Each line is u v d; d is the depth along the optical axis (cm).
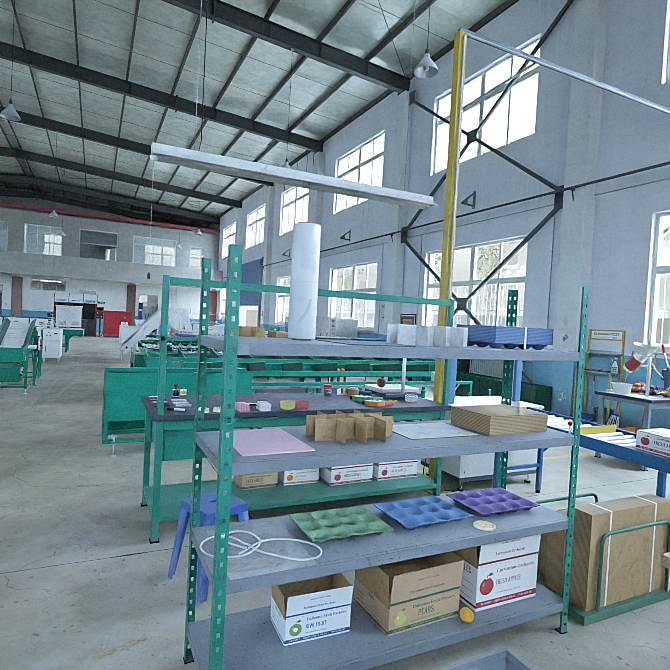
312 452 190.5
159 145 353.3
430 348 205.5
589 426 383.4
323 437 209.9
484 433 241.5
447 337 233.5
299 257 206.8
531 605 244.4
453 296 1194.9
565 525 246.6
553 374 914.2
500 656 174.1
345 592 213.6
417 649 210.0
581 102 881.5
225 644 203.3
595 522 260.9
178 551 285.0
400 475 433.8
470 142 1161.8
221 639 172.2
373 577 224.8
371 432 220.6
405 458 202.6
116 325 2726.4
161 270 3270.1
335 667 193.3
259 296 2614.4
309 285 207.3
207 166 374.6
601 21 865.4
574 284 881.0
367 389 458.0
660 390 608.8
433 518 233.2
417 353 202.7
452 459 462.2
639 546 278.4
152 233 3379.1
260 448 190.4
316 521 221.2
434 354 206.5
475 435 235.4
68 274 3036.4
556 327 912.0
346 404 397.2
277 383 632.2
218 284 330.6
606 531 265.2
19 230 3045.2
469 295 1148.4
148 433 383.2
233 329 168.8
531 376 989.1
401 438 222.1
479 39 449.7
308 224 206.1
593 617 259.1
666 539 289.4
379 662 201.9
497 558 240.6
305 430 227.9
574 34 899.8
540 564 302.4
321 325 1638.6
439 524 233.1
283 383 635.7
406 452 202.7
